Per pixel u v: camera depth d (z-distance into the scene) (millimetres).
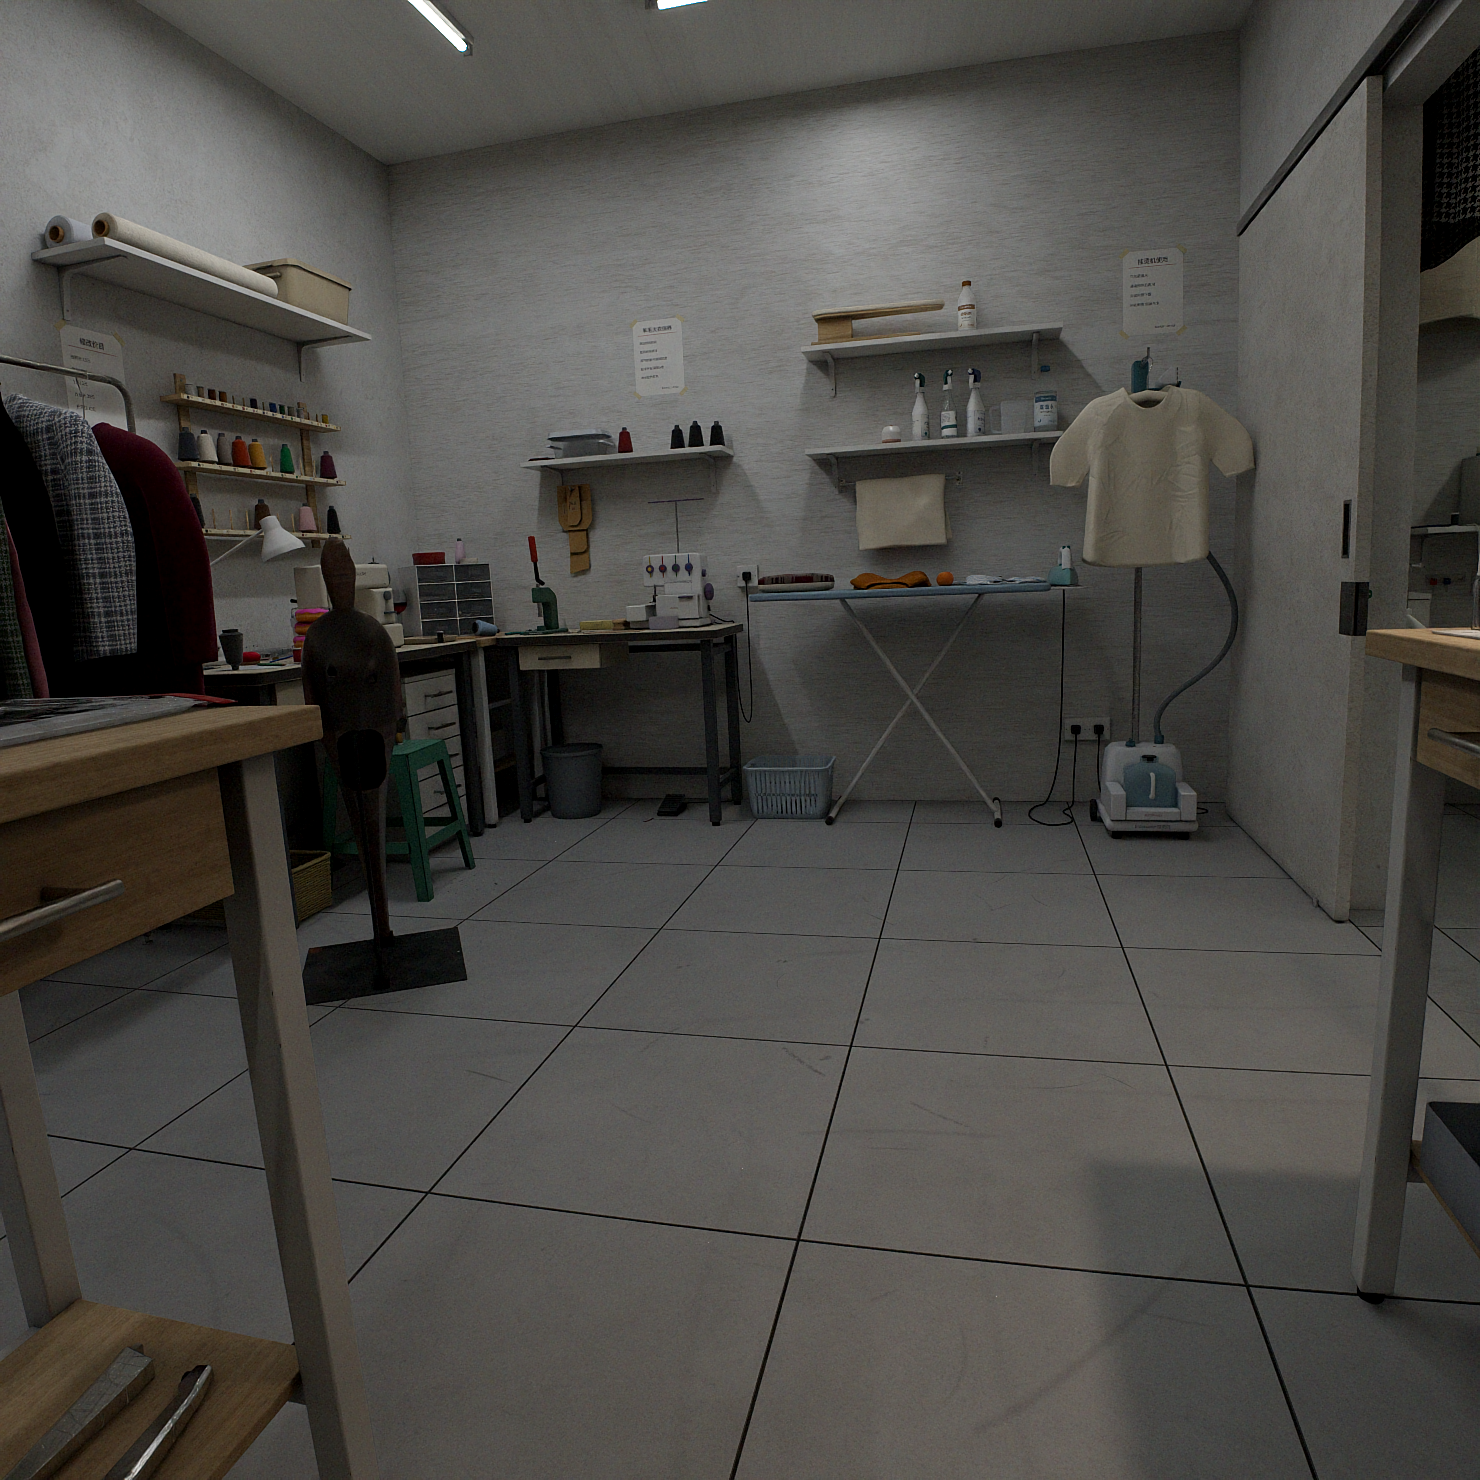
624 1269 1334
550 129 3868
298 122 3545
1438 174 2229
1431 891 1082
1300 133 2709
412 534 4326
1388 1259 1163
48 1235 966
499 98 3589
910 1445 1030
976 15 3168
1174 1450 1000
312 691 2213
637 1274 1323
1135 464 3172
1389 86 2103
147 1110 1803
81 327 2669
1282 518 2851
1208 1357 1121
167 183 2954
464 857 3351
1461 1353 1091
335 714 2219
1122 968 2255
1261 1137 1556
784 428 3894
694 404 3963
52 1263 969
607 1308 1260
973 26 3236
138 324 2862
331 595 2234
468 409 4202
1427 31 1902
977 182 3565
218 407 3087
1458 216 2183
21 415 2038
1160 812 3237
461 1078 1890
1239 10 3153
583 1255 1366
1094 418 3176
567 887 3081
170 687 2344
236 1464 1032
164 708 797
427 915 2869
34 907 555
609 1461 1028
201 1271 1351
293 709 805
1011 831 3483
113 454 2246
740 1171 1550
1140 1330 1171
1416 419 3351
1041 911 2660
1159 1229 1354
